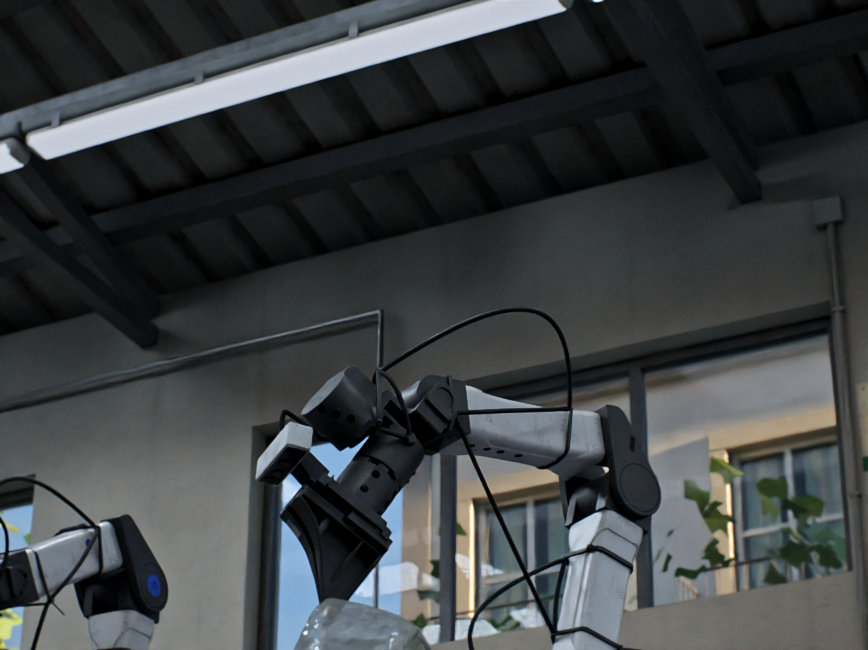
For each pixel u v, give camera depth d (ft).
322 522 6.797
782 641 18.119
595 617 7.246
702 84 19.564
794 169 20.199
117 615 8.292
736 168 19.755
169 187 22.058
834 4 19.402
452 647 19.517
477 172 21.659
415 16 17.307
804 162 20.184
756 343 19.875
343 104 21.025
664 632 18.651
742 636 18.305
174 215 21.913
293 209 22.327
